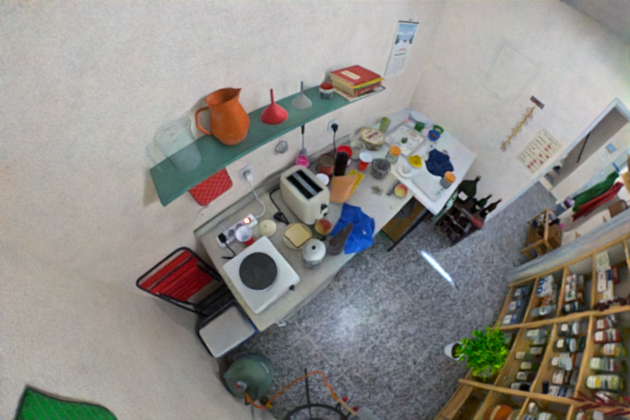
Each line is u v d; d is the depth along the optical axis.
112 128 0.419
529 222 2.207
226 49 0.512
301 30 0.618
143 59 0.362
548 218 1.761
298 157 1.160
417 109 1.766
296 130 1.049
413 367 1.430
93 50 0.244
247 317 1.409
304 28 0.618
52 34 0.144
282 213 1.112
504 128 1.185
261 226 1.067
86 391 0.271
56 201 0.366
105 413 0.254
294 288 0.936
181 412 0.570
